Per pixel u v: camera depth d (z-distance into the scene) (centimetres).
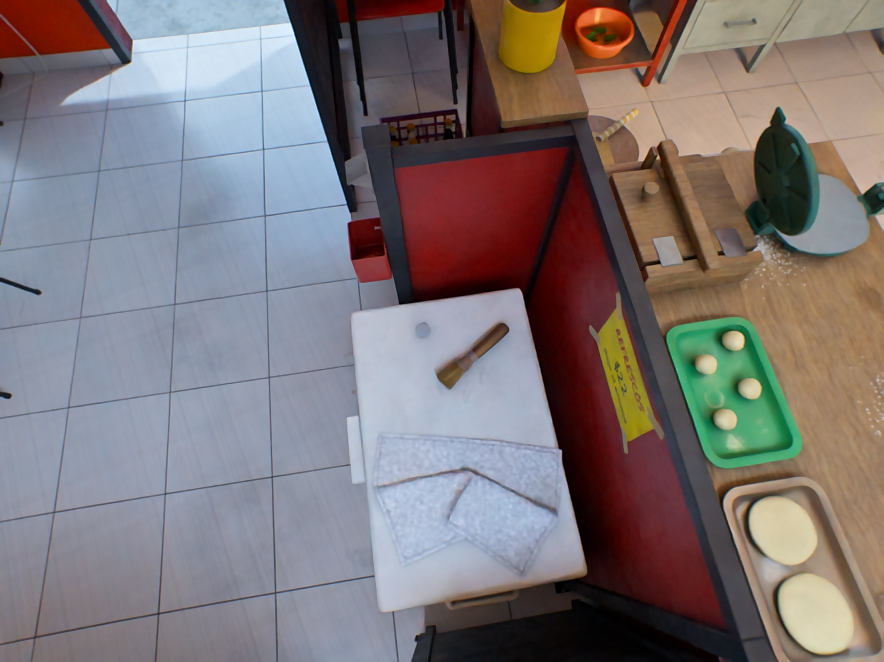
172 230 208.6
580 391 113.0
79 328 192.5
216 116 231.9
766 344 96.5
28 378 185.0
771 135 90.5
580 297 103.5
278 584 158.5
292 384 183.2
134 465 172.8
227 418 178.6
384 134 83.1
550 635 119.1
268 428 177.2
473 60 180.5
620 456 93.9
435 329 117.7
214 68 243.5
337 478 170.6
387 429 109.0
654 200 99.2
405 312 119.4
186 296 197.0
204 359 187.1
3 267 202.7
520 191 102.7
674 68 241.1
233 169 220.3
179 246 205.7
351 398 181.0
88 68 244.0
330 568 160.1
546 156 94.1
